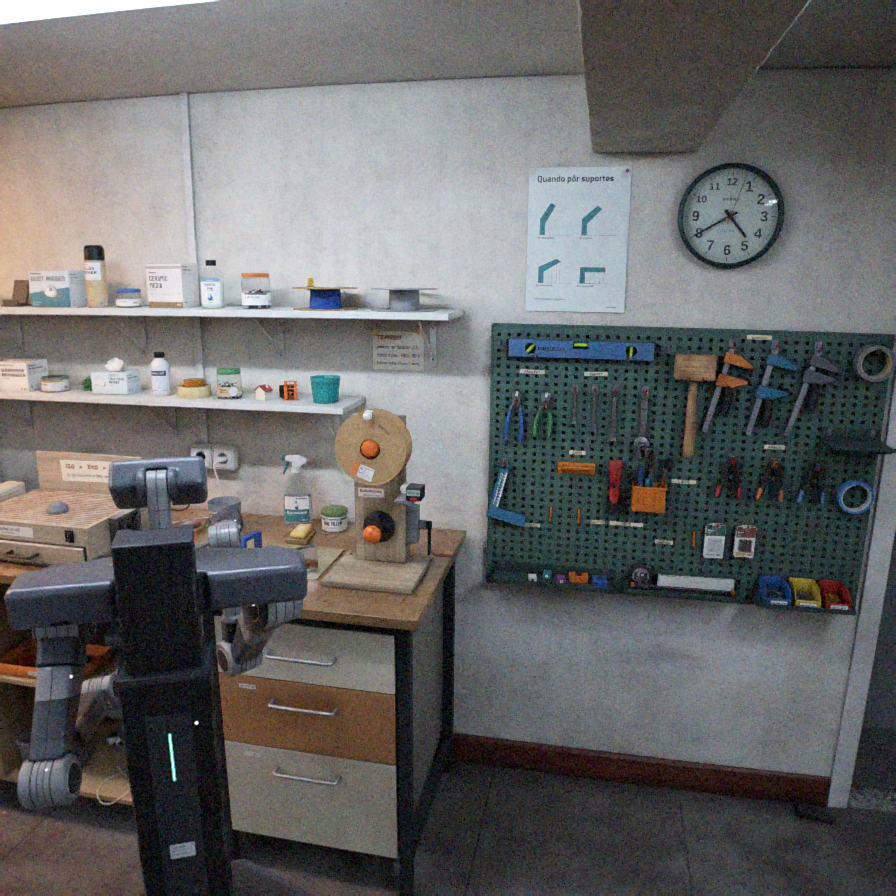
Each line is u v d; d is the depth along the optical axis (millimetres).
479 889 2098
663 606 2393
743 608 2340
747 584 2298
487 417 2372
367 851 2041
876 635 2258
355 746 1968
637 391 2235
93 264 2341
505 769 2626
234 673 1742
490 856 2222
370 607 1879
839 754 2369
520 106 2141
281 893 1775
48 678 1388
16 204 2548
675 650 2419
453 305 2314
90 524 2085
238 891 1778
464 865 2186
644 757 2521
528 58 1949
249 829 2112
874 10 1515
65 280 2372
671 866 2179
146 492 1395
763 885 2101
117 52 1880
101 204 2481
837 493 2165
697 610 2373
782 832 2309
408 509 2094
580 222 2176
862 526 2186
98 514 2177
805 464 2181
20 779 1290
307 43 1826
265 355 2481
